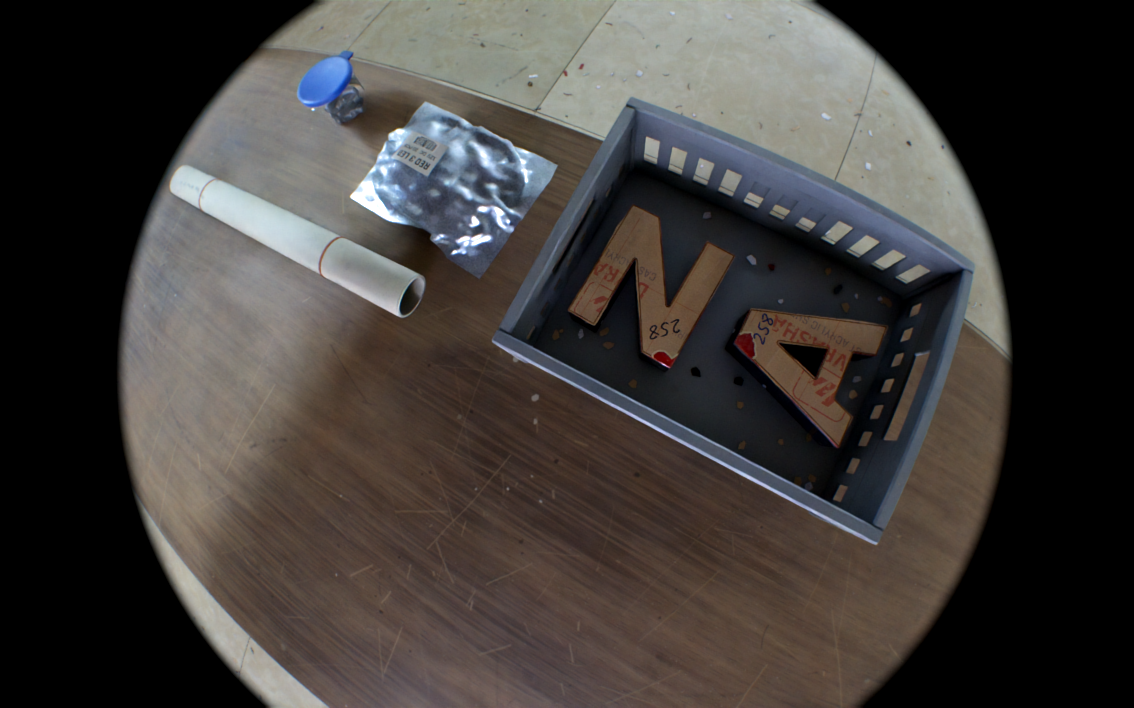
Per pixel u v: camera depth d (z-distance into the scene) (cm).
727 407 44.6
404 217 53.4
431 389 50.0
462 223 49.1
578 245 45.5
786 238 46.1
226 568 50.9
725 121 71.7
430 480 48.5
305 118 59.2
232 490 52.2
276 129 60.0
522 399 48.3
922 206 64.7
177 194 58.3
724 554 43.1
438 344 50.6
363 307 52.8
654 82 74.7
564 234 37.7
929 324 36.2
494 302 50.4
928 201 64.6
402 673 45.8
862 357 41.0
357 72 59.1
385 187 52.2
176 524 53.1
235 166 60.3
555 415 47.5
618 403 34.9
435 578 46.9
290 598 49.0
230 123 62.5
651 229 44.2
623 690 42.4
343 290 53.6
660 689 41.9
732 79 72.7
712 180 43.9
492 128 53.8
